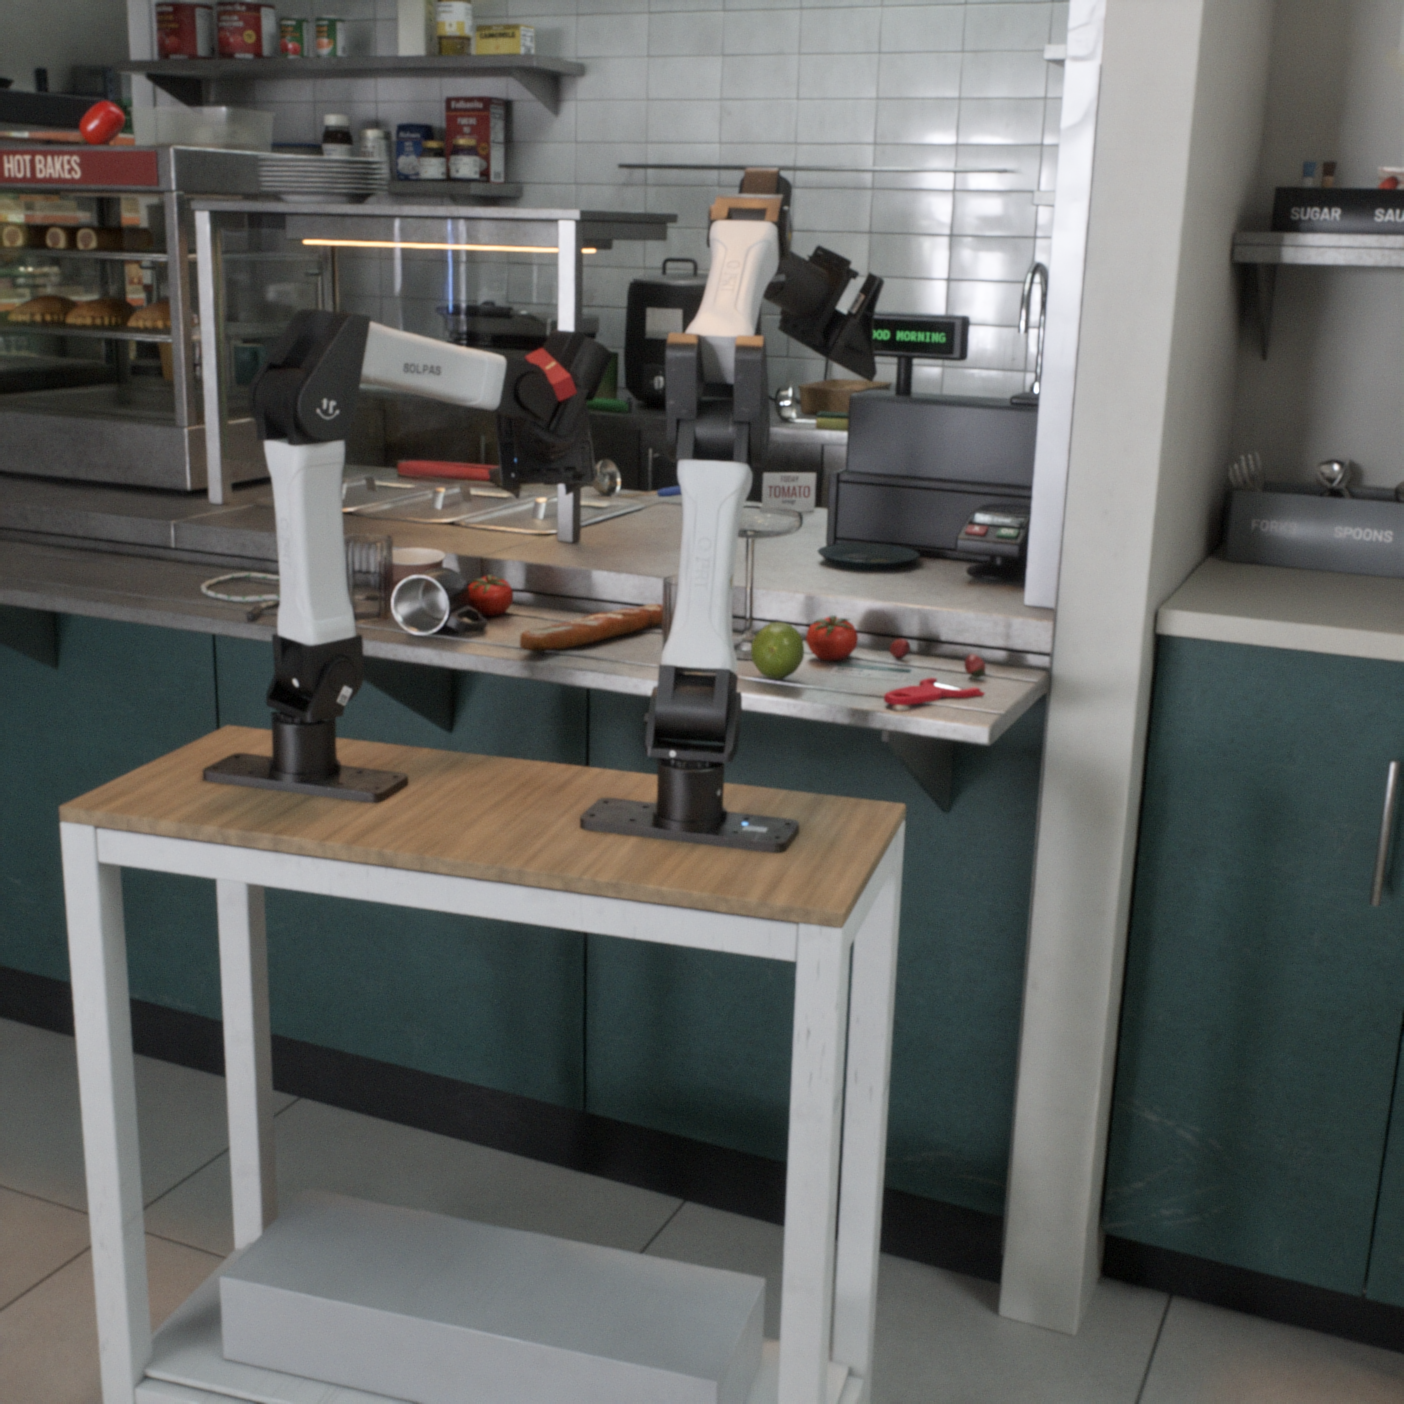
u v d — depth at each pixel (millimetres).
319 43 4534
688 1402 1686
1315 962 2015
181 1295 2203
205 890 2638
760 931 1478
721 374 1634
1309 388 2343
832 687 1878
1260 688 1969
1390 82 2219
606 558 2290
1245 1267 2136
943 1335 2163
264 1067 2014
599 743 2291
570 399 1856
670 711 1599
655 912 1502
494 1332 1738
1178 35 1774
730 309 1623
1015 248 4086
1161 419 1868
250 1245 1876
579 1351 1712
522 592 2282
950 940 2148
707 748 1624
